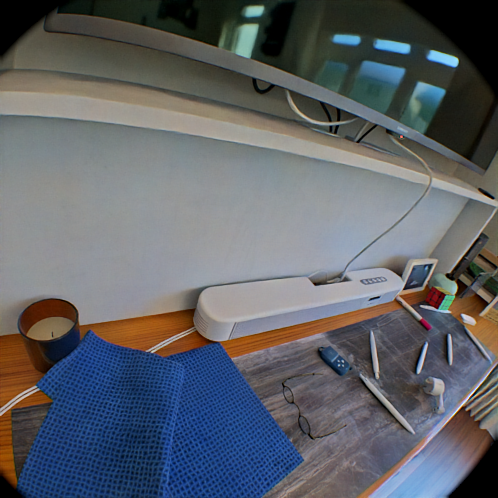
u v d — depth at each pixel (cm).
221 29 26.5
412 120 47.6
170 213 39.7
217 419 38.9
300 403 45.2
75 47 29.4
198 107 28.9
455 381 59.1
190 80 38.2
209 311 47.1
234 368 46.9
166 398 37.3
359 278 71.5
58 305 39.1
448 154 60.1
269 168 42.4
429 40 37.2
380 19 32.1
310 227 56.2
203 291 50.9
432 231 86.8
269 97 45.0
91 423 33.5
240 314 48.6
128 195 35.2
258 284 57.2
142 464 30.7
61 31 20.5
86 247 37.1
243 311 49.4
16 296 36.5
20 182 28.2
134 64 33.7
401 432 44.9
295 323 58.3
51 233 33.6
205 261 49.1
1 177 26.9
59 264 36.8
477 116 56.2
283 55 30.9
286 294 57.1
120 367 40.8
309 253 62.1
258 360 50.1
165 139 32.8
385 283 73.6
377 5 30.5
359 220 62.7
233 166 39.4
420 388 54.7
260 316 50.3
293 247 58.0
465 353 69.2
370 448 41.3
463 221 88.0
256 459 35.9
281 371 49.5
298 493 33.6
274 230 52.0
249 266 55.5
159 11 23.1
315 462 37.6
